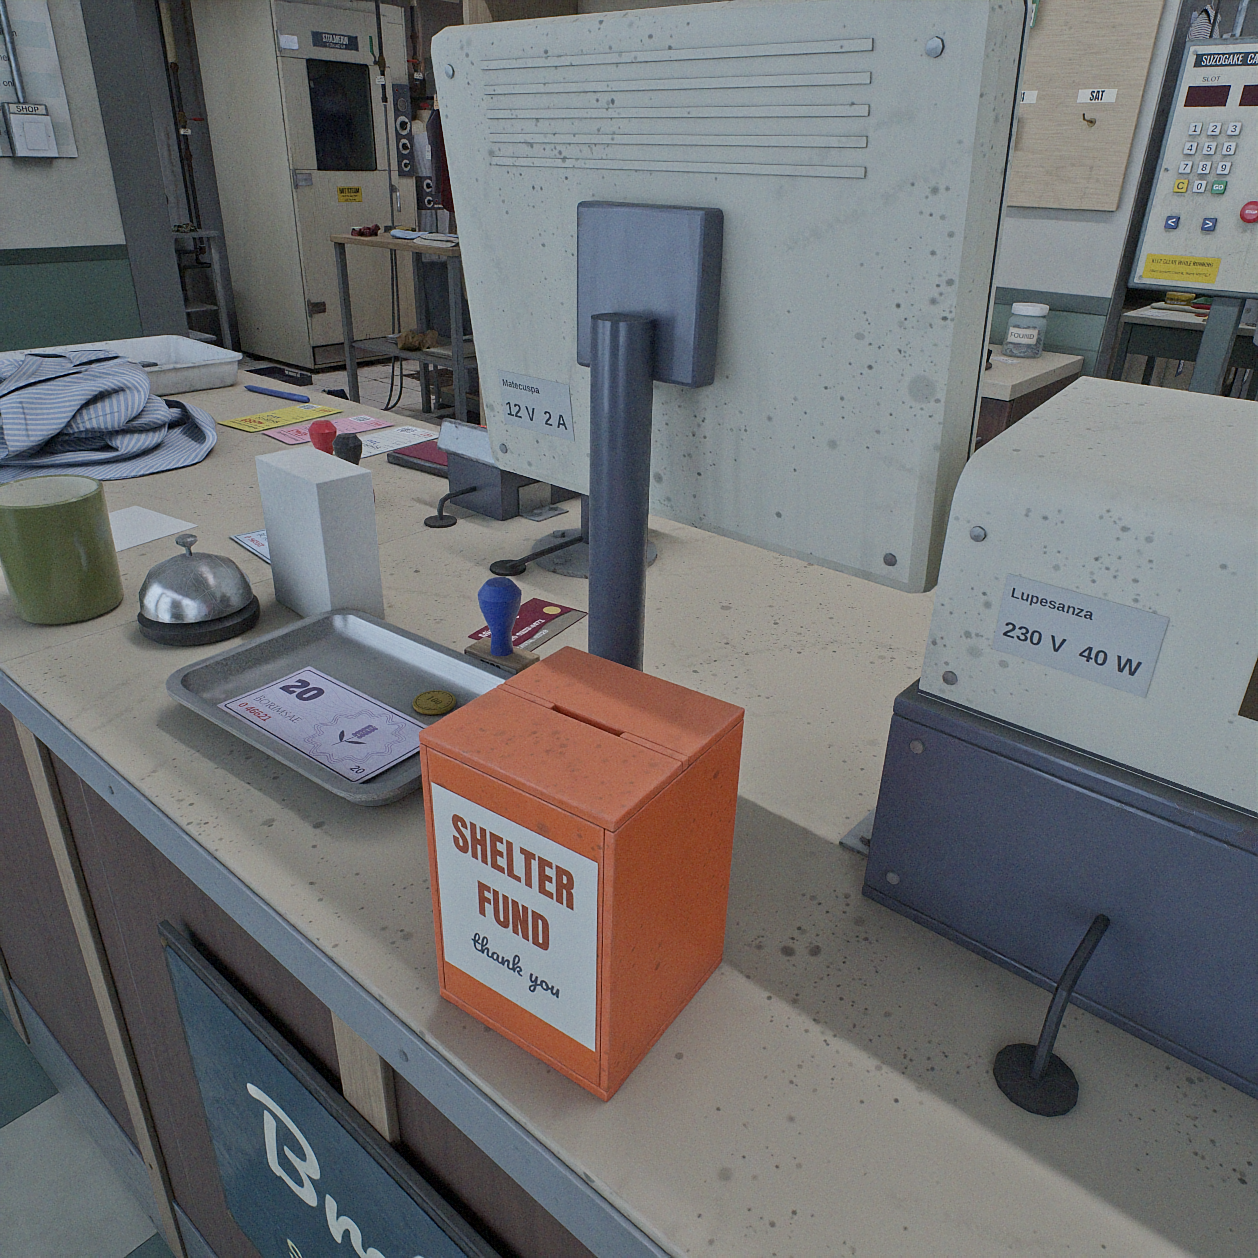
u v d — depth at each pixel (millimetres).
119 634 714
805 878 489
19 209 2268
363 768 558
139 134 2410
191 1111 845
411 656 671
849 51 365
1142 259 1890
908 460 427
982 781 413
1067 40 1835
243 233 5902
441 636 725
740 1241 324
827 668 694
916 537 442
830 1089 378
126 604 761
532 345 553
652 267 451
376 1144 524
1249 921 358
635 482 484
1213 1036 381
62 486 750
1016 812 407
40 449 1103
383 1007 414
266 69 5245
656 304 456
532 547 880
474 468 958
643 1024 378
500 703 376
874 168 380
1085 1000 414
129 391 1115
